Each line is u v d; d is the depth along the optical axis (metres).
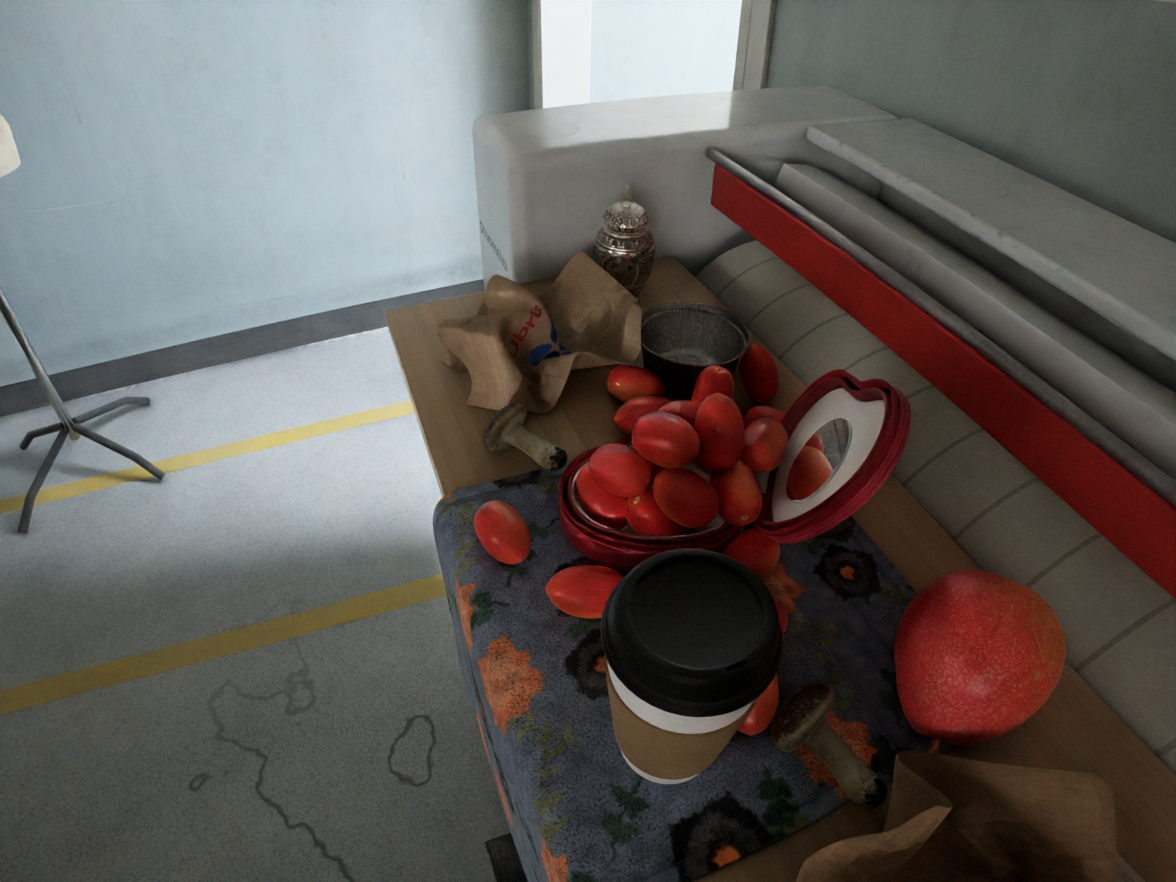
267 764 1.203
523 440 0.445
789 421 0.409
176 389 2.070
